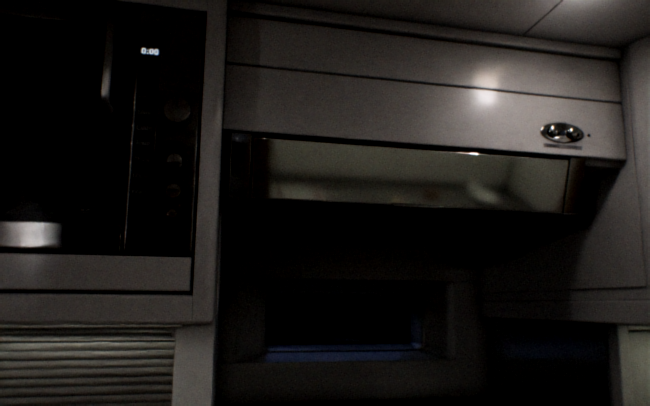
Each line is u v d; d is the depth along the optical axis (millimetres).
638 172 1021
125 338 915
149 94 790
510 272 1458
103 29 792
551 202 1024
